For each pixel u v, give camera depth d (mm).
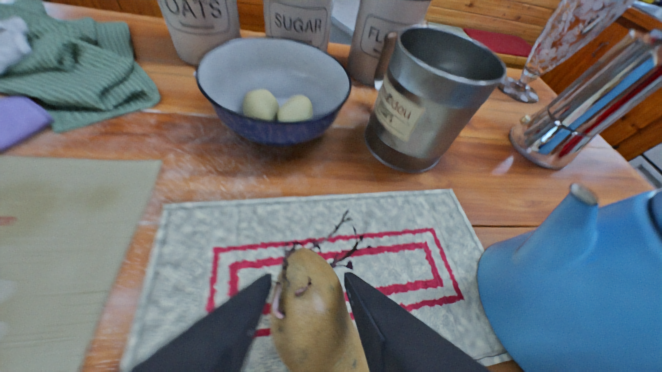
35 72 321
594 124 334
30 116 267
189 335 76
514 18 2074
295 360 126
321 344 128
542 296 187
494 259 244
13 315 179
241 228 244
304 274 149
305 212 267
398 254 255
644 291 139
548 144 372
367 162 334
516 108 495
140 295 201
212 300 203
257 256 230
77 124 288
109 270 207
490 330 225
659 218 144
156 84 358
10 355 167
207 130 320
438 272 251
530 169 384
